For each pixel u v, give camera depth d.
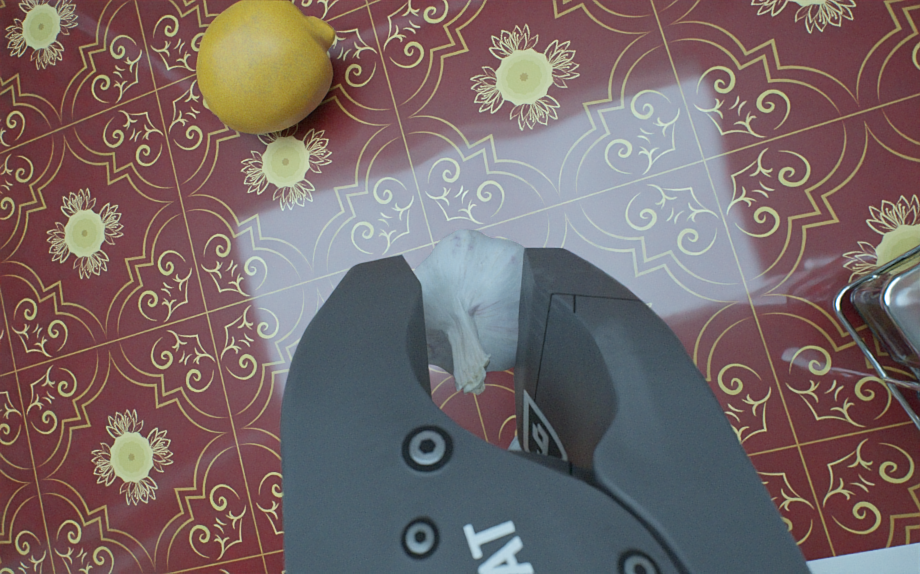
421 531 0.059
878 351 0.262
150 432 0.343
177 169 0.346
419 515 0.062
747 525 0.059
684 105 0.285
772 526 0.059
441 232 0.309
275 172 0.332
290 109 0.288
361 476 0.066
